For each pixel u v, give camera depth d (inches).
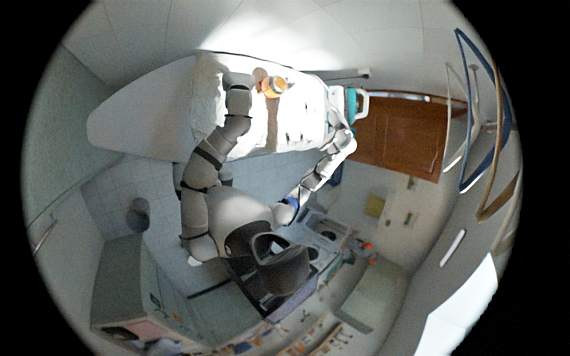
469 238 18.75
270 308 35.77
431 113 43.00
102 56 6.96
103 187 28.22
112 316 9.06
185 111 15.28
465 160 5.32
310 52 22.66
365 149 83.43
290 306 42.92
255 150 23.44
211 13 9.72
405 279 68.18
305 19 12.18
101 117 8.33
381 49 14.97
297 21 12.85
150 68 18.87
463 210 30.53
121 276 20.45
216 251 13.57
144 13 5.08
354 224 109.67
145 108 11.93
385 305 49.06
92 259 17.59
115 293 14.97
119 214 33.46
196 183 10.89
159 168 41.56
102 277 16.57
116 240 31.91
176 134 15.42
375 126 74.06
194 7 7.73
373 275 73.33
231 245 13.67
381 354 22.86
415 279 56.05
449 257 28.49
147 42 10.64
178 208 49.12
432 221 55.93
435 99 78.31
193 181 10.82
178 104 14.43
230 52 22.02
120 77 15.96
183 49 16.74
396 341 23.13
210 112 17.34
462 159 35.45
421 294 35.95
